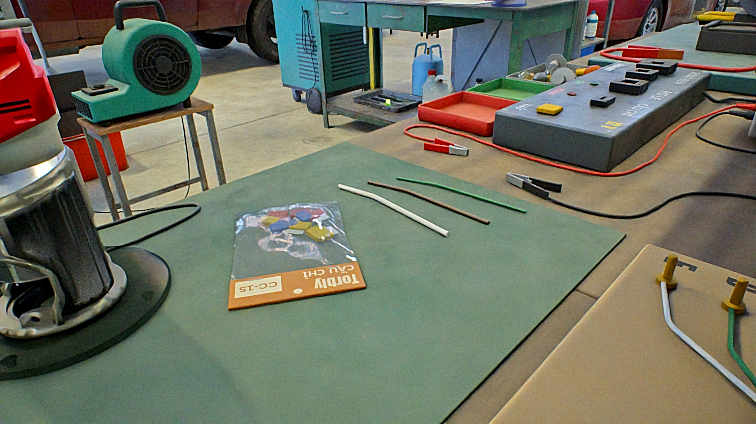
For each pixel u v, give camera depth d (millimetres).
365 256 398
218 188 525
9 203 278
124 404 271
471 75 3216
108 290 339
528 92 839
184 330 324
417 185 517
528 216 450
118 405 271
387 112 3122
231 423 258
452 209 462
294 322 328
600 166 537
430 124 710
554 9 2340
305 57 3678
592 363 273
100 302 334
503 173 546
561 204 473
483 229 431
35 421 263
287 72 3916
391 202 483
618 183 515
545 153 578
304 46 3645
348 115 3223
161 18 1871
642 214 449
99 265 330
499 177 537
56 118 285
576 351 281
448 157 594
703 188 499
